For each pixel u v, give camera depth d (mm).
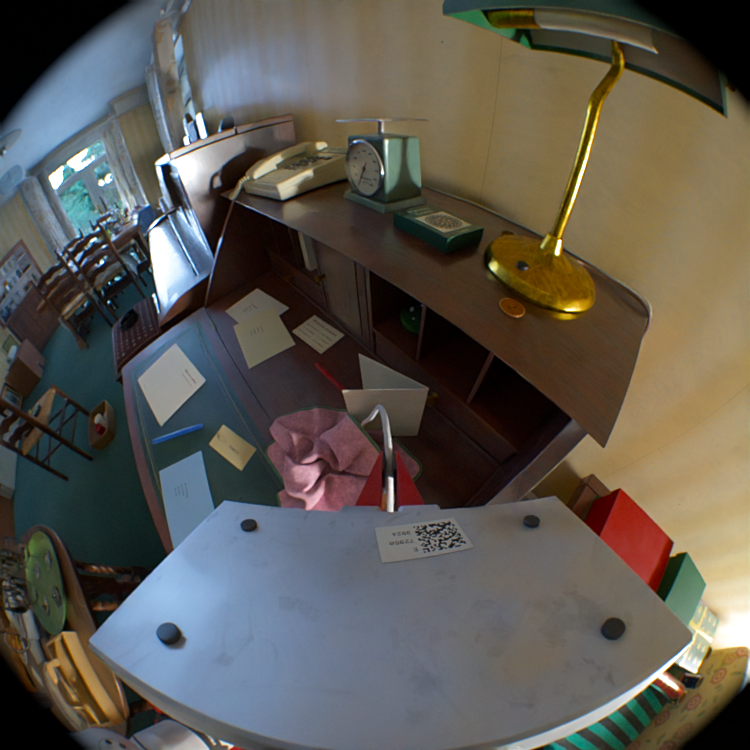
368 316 464
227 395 504
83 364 1613
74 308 1408
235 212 537
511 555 64
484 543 72
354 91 345
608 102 117
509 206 345
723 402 191
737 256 99
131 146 1641
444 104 275
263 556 66
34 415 754
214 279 625
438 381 411
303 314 622
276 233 570
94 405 1366
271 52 322
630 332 210
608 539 319
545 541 67
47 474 1012
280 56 328
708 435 229
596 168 201
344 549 73
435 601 52
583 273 230
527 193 306
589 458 506
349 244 278
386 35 196
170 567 53
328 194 388
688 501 292
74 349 1754
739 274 107
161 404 492
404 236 287
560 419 237
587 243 285
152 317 1057
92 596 345
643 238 210
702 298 175
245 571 59
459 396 395
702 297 174
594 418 160
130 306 2005
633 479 414
